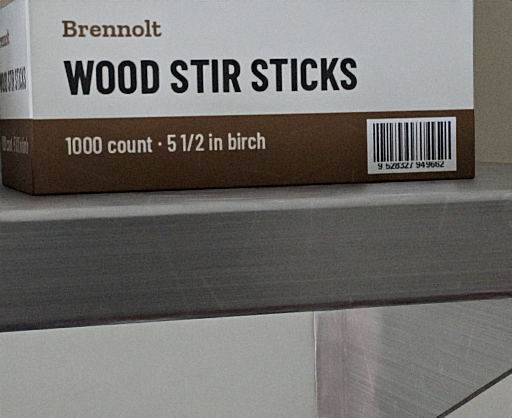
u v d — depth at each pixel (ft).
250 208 1.279
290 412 2.214
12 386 2.086
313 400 2.224
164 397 2.154
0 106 1.666
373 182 1.552
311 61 1.522
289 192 1.401
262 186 1.515
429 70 1.562
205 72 1.489
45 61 1.440
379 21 1.542
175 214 1.258
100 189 1.463
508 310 1.690
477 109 2.278
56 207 1.249
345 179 1.541
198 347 2.165
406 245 1.324
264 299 1.286
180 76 1.481
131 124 1.469
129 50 1.464
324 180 1.534
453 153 1.576
